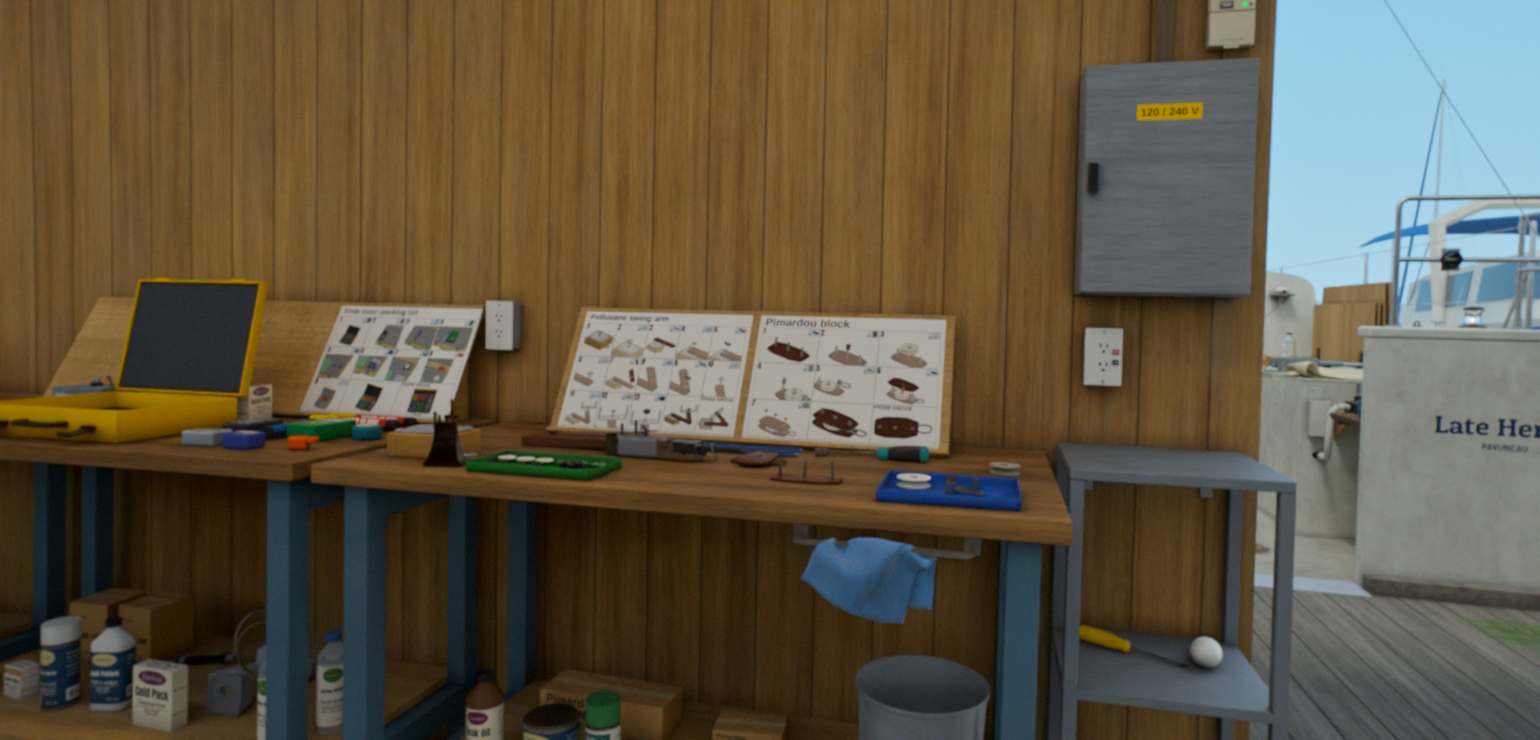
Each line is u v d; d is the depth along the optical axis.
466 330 2.093
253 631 2.354
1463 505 3.648
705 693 2.042
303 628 1.596
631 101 2.049
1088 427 1.819
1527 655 3.034
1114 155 1.678
